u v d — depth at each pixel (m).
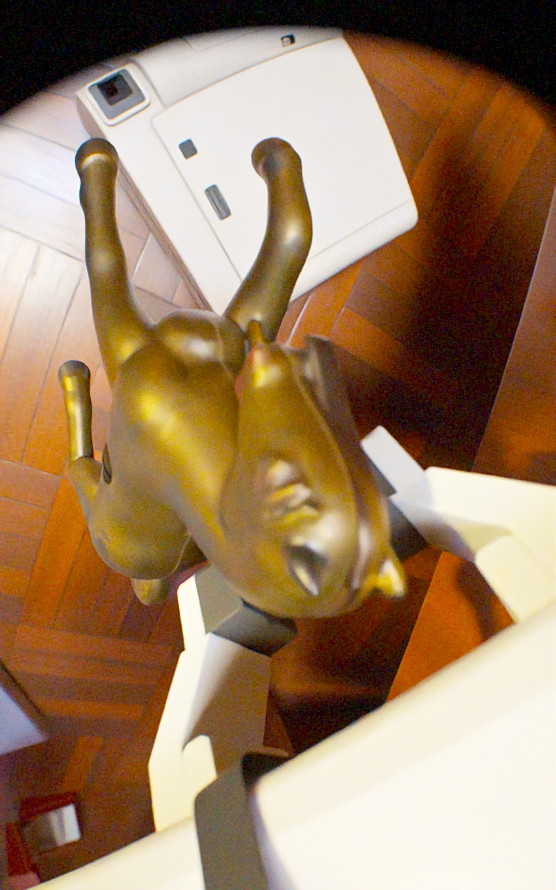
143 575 0.113
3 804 0.382
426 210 0.254
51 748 0.366
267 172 0.071
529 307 0.135
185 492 0.069
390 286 0.271
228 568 0.063
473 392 0.336
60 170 0.184
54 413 0.240
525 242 0.286
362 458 0.055
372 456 0.074
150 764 0.068
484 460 0.158
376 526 0.051
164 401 0.070
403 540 0.076
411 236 0.259
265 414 0.055
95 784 0.411
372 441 0.076
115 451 0.084
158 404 0.070
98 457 0.261
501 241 0.280
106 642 0.331
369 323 0.279
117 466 0.086
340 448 0.053
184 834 0.050
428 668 0.193
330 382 0.057
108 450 0.088
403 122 0.223
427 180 0.244
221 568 0.065
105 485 0.094
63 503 0.267
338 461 0.052
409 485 0.066
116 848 0.486
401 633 0.458
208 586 0.083
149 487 0.081
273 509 0.052
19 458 0.245
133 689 0.364
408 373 0.307
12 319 0.210
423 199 0.250
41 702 0.337
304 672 0.433
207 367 0.073
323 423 0.054
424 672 0.196
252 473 0.055
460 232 0.268
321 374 0.057
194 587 0.086
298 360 0.058
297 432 0.053
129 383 0.073
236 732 0.077
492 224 0.272
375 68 0.202
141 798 0.448
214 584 0.083
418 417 0.329
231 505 0.061
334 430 0.054
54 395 0.235
